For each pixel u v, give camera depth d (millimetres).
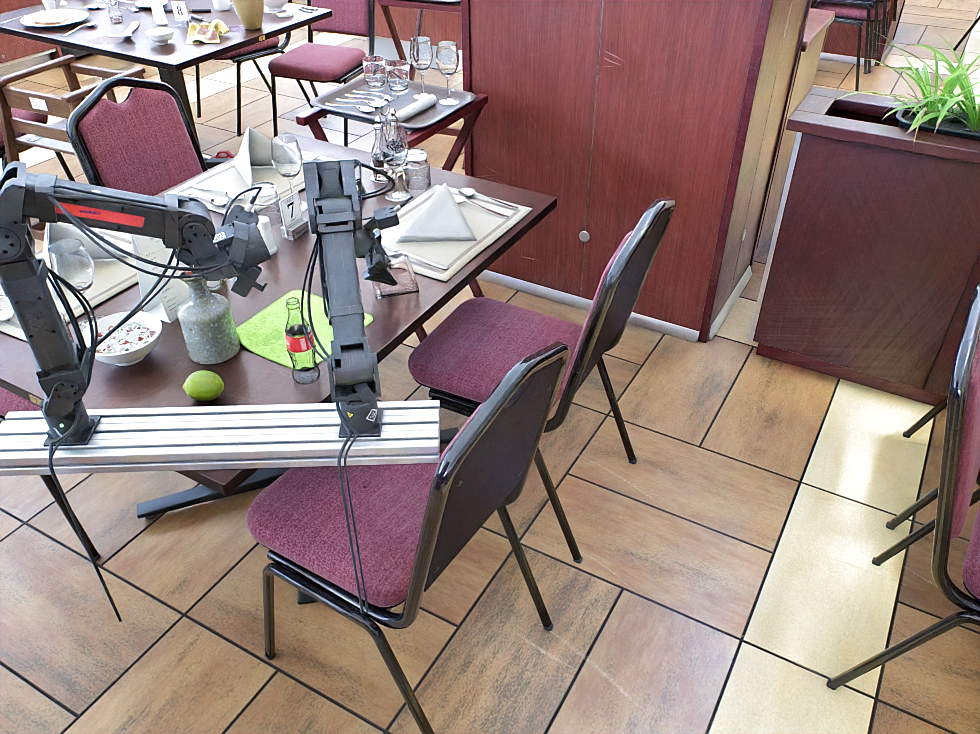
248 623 1992
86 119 2305
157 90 2481
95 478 2390
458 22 5149
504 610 2020
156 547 2182
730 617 2004
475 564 2135
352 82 2781
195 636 1963
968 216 2269
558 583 2086
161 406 1483
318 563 1571
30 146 3180
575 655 1920
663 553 2164
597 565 2132
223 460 1346
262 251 1287
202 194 2185
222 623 1992
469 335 2140
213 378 1470
